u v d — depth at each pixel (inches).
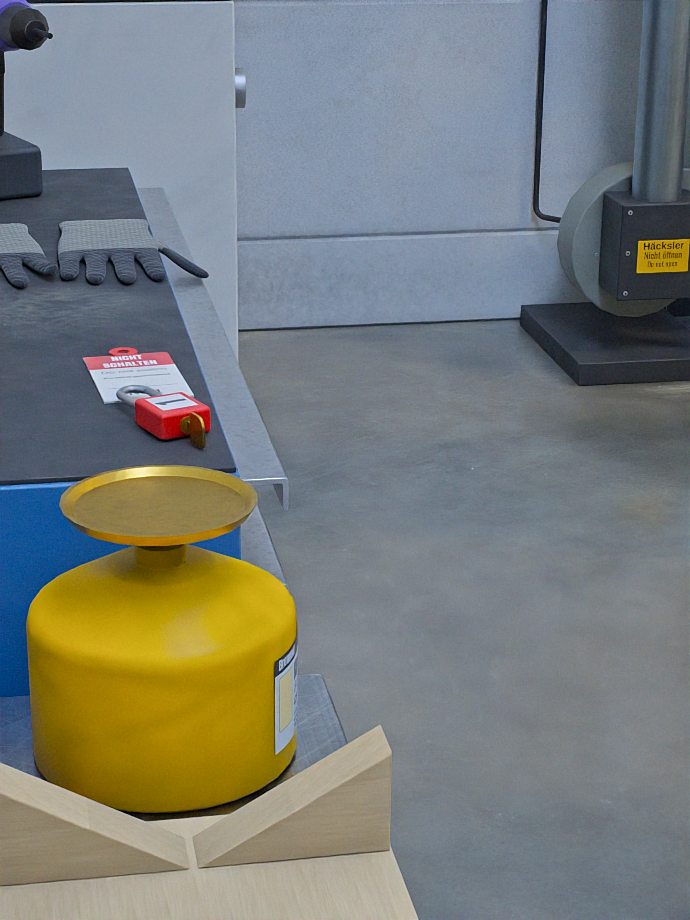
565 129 197.63
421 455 163.28
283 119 191.89
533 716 118.20
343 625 130.59
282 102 191.27
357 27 190.03
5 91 103.52
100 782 39.26
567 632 129.82
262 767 40.07
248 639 39.00
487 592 136.06
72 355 56.82
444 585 137.17
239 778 39.65
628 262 177.67
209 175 107.17
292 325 199.63
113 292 63.72
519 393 179.85
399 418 172.59
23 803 34.81
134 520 39.24
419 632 129.63
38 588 47.81
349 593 135.70
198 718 38.68
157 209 79.23
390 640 128.40
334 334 198.23
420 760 112.82
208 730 38.85
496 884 100.28
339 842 36.33
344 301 199.75
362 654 126.32
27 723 43.06
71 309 61.67
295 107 191.69
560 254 187.12
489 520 149.18
